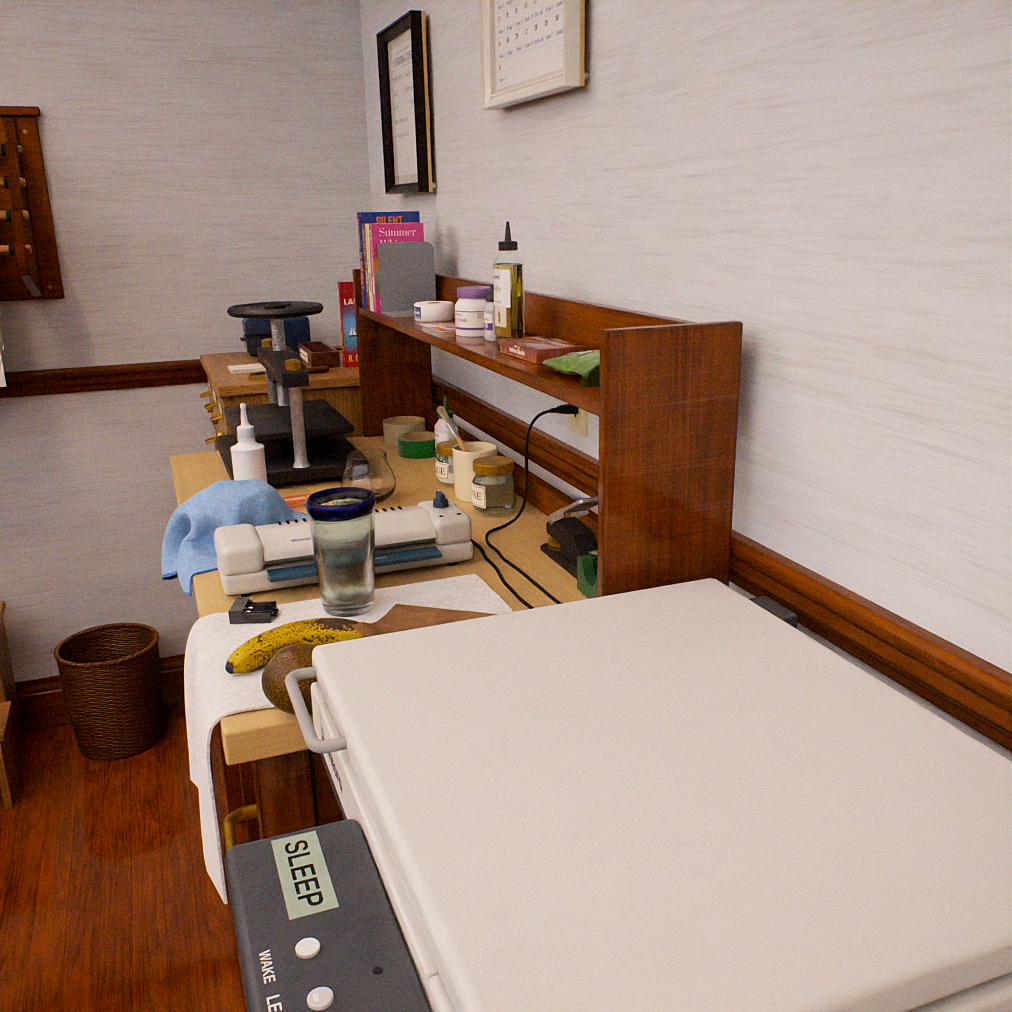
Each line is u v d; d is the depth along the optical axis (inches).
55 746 104.90
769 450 43.21
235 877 27.53
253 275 103.99
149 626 106.16
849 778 28.07
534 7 58.38
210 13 95.77
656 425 41.81
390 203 98.81
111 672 98.53
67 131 94.15
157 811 93.17
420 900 23.71
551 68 57.24
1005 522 31.61
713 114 44.04
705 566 44.86
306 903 26.38
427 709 32.37
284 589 52.99
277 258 104.40
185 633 112.16
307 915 25.95
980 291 31.40
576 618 39.26
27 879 84.02
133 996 71.26
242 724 39.14
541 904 23.24
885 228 34.97
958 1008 22.11
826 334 38.67
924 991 21.41
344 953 24.61
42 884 83.36
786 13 38.55
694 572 44.73
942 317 33.01
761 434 43.63
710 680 33.96
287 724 39.41
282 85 99.89
